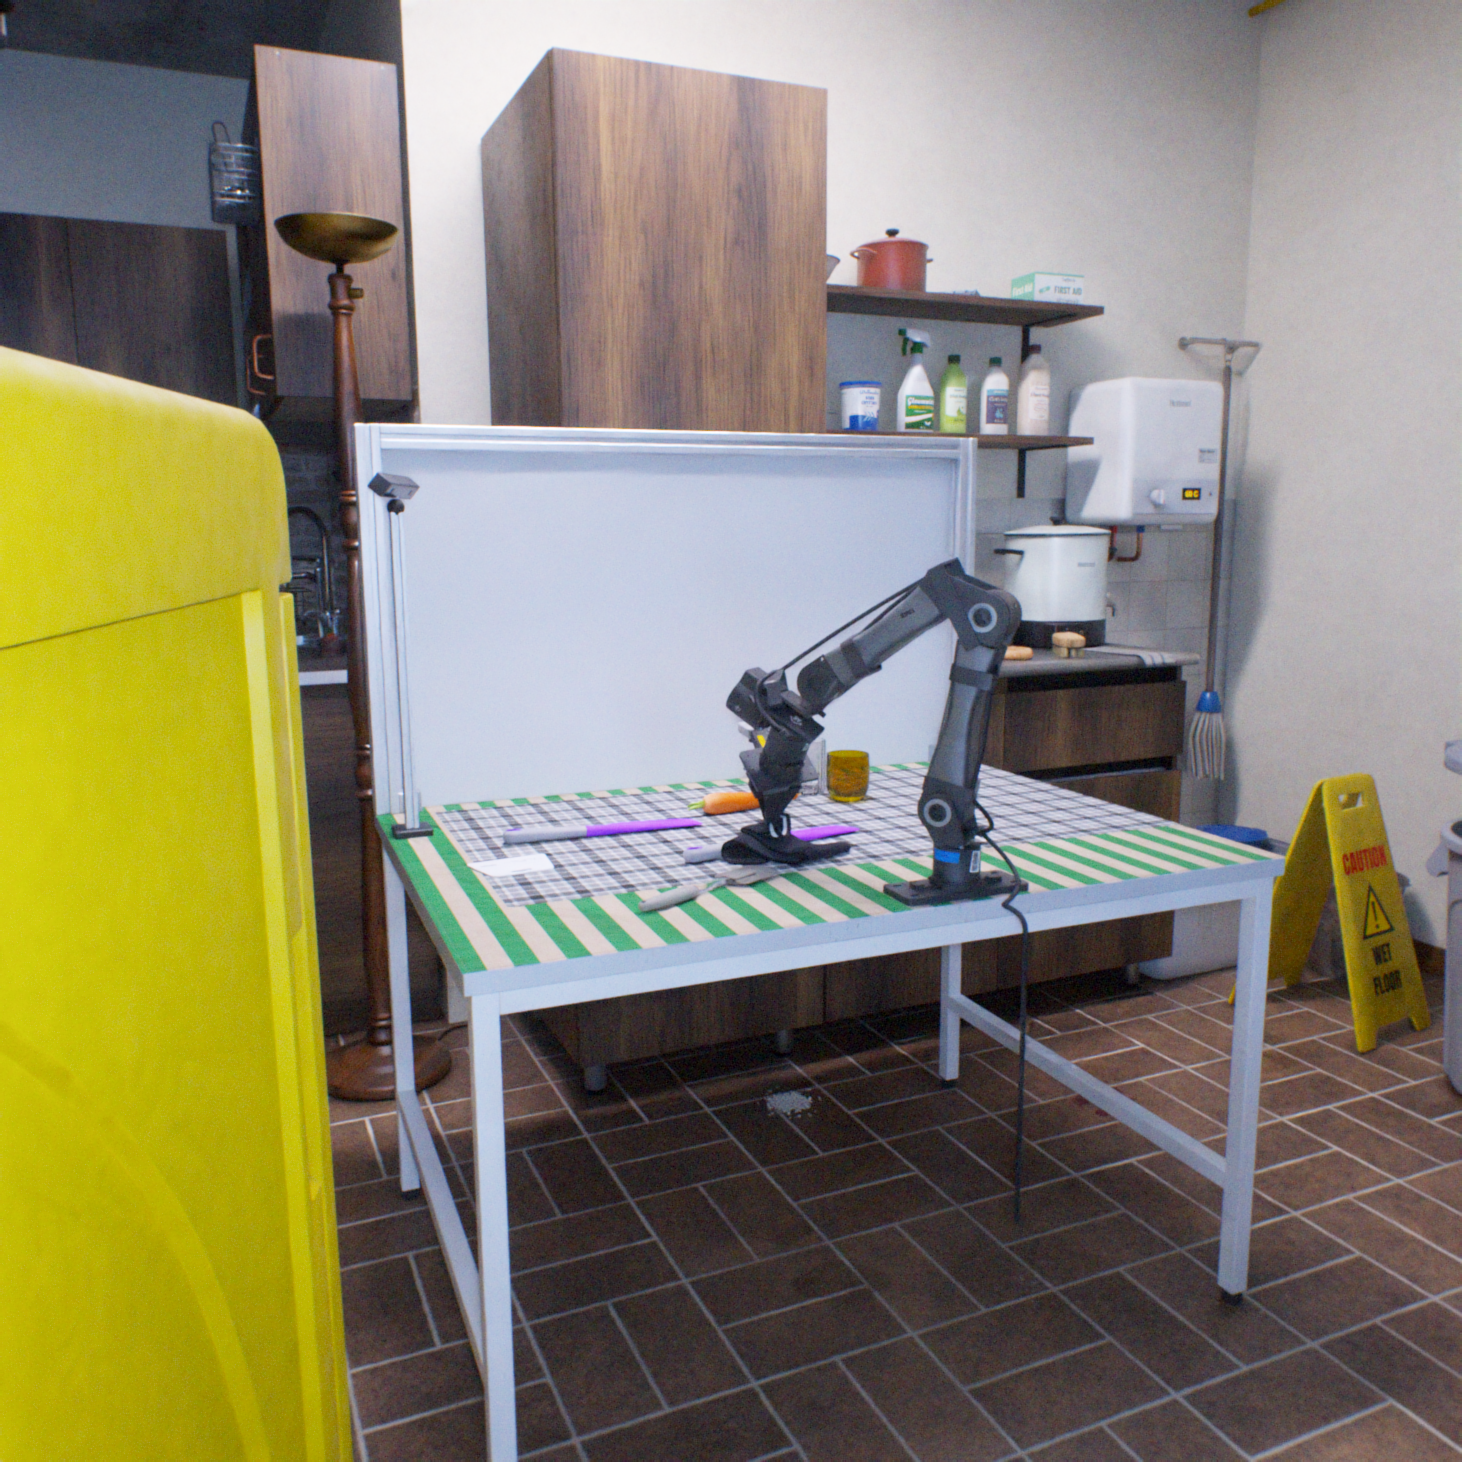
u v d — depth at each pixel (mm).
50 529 561
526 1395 1733
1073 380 3531
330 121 2668
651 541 2277
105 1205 682
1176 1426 1662
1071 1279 1989
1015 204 3370
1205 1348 1820
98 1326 670
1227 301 3718
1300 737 3678
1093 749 2988
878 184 3195
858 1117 2544
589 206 2306
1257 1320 1883
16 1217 583
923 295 3030
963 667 1571
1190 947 3313
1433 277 3190
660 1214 2189
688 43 2940
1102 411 3367
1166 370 3662
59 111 4080
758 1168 2344
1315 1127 2485
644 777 2340
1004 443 3241
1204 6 3529
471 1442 1644
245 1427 905
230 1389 881
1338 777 2950
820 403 2558
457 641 2168
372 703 2089
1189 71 3540
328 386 2744
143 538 671
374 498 2042
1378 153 3307
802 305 2510
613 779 2317
